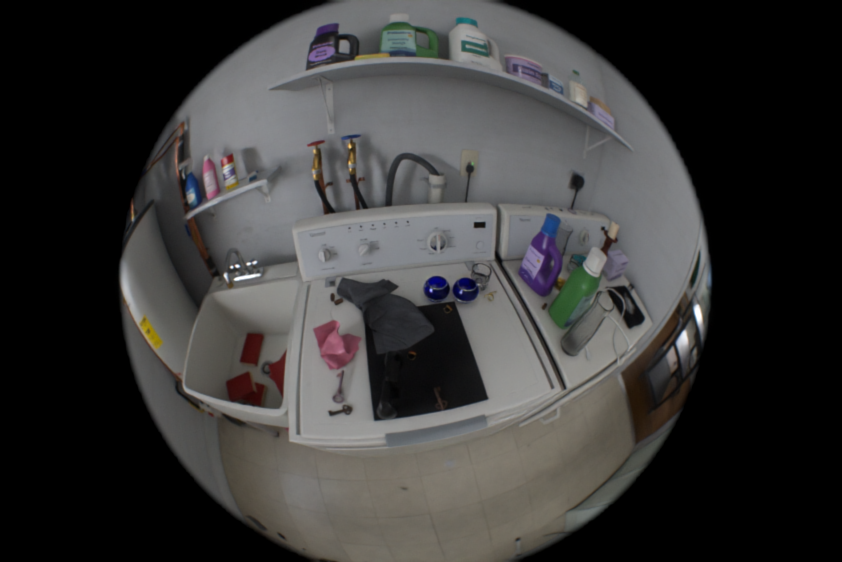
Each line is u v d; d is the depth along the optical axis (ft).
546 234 2.007
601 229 2.802
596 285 1.610
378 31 1.072
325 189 2.403
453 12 0.751
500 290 2.307
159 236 1.306
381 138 2.235
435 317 2.046
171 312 1.608
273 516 1.463
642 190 1.799
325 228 2.208
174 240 2.071
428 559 1.157
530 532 1.346
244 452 2.746
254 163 1.989
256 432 3.276
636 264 2.369
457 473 3.139
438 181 2.482
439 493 2.816
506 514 2.149
